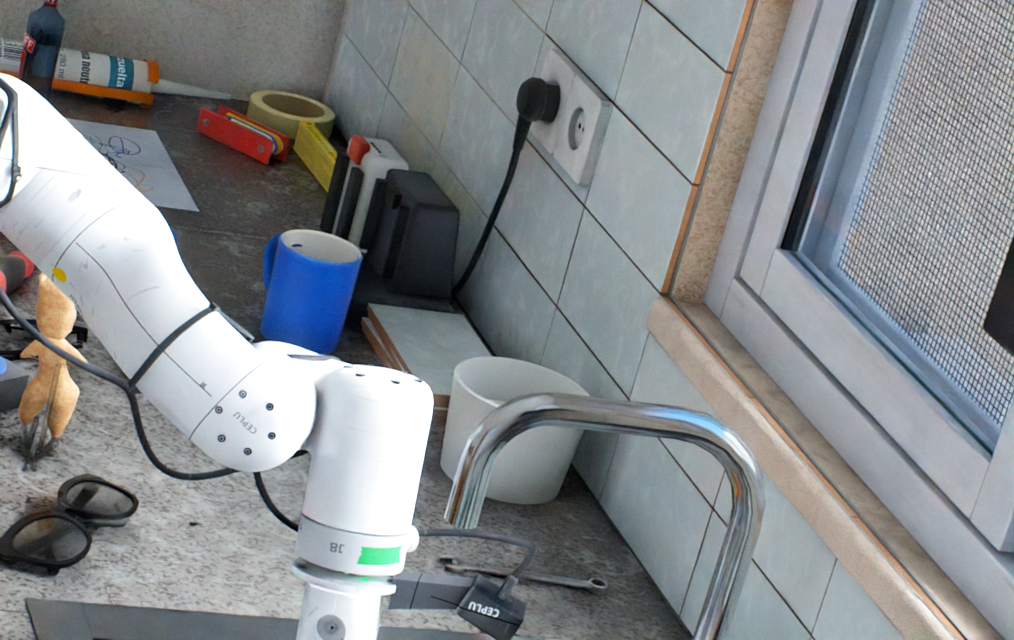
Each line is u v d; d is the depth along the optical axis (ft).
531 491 7.738
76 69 10.023
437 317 8.684
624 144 7.987
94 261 6.026
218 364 5.898
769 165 7.425
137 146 9.769
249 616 6.704
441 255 8.761
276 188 9.732
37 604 6.492
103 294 6.004
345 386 6.074
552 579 7.305
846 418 6.856
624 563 7.555
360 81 10.333
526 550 7.472
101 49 10.509
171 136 9.971
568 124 8.321
